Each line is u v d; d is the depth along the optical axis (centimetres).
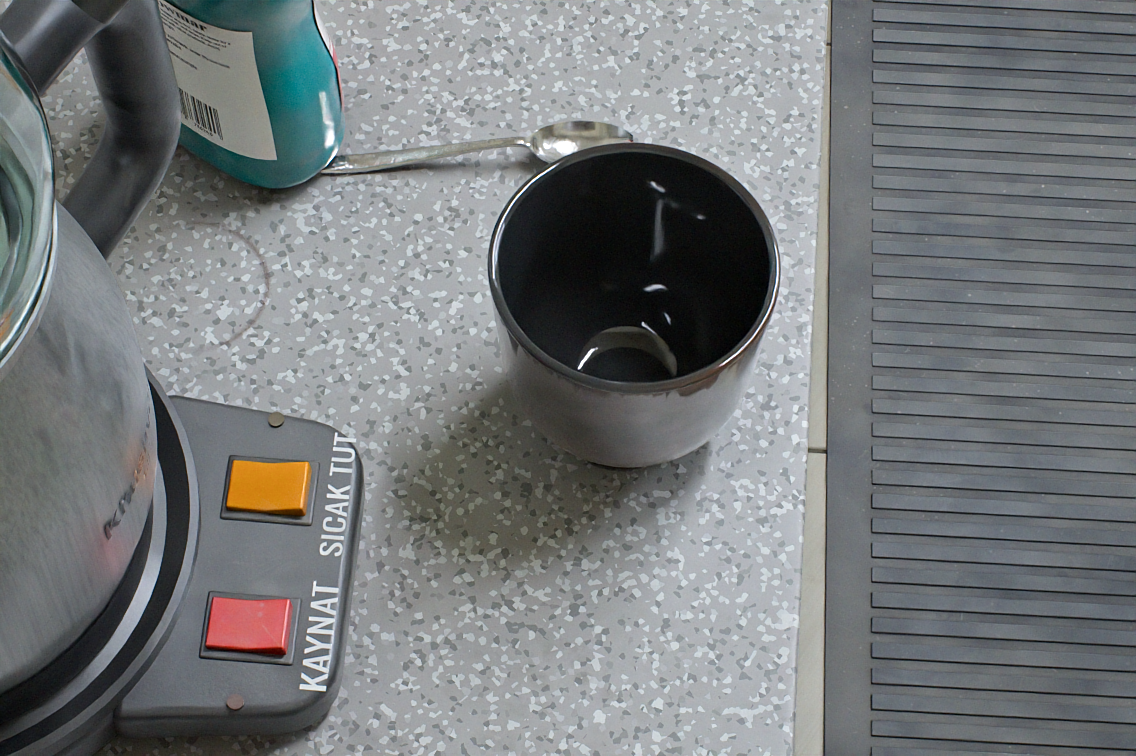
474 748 93.2
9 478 80.3
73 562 84.4
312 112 99.5
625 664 94.7
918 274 206.3
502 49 106.1
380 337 100.3
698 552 96.7
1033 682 191.6
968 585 194.8
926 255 207.1
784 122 104.9
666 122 104.8
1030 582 195.0
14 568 82.1
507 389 99.4
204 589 93.0
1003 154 211.4
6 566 81.8
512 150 104.1
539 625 95.3
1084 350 203.7
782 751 93.4
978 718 190.5
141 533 89.2
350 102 104.9
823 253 207.5
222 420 95.9
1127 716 190.5
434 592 95.8
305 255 101.8
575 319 98.9
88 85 105.0
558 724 93.7
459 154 103.1
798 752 189.5
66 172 103.2
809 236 102.6
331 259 101.8
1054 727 190.3
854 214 208.7
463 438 98.5
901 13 217.0
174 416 95.1
